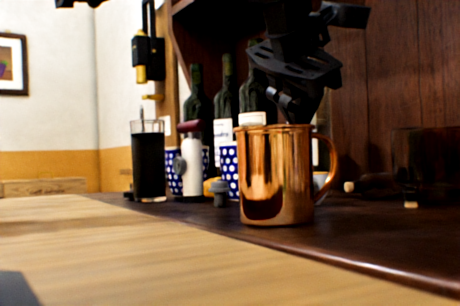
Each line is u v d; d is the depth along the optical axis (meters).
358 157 0.880
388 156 0.821
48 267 0.236
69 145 2.363
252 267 0.220
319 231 0.414
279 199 0.448
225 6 1.079
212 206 0.671
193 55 1.169
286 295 0.174
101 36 2.346
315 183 0.611
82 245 0.297
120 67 2.115
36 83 2.285
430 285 0.253
